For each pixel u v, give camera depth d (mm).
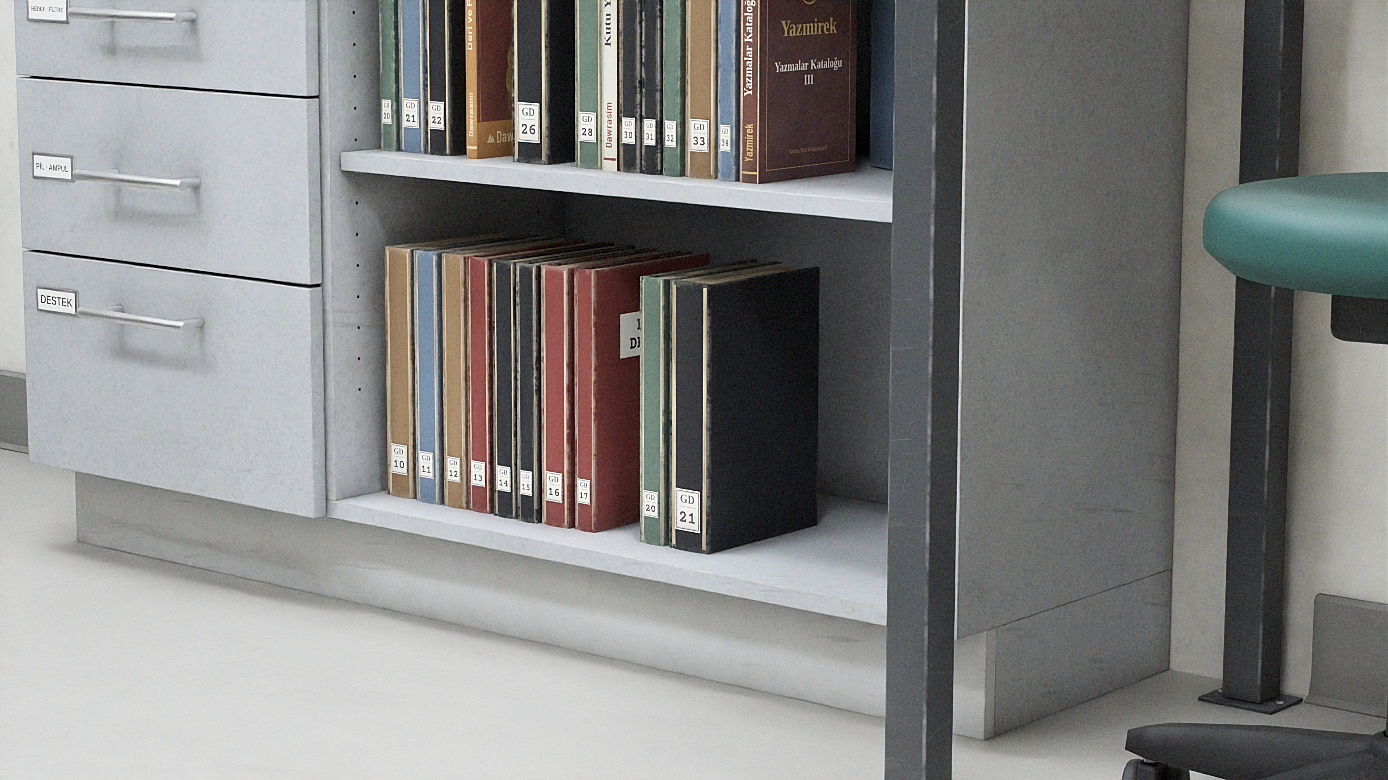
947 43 2351
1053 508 2792
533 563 3071
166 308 3275
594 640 3031
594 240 3376
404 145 3129
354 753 2702
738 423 2952
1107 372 2838
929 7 2339
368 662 3005
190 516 3393
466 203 3278
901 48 2360
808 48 2875
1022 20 2667
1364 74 2776
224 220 3199
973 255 2649
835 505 3163
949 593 2435
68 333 3384
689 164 2895
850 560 2918
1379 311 2163
